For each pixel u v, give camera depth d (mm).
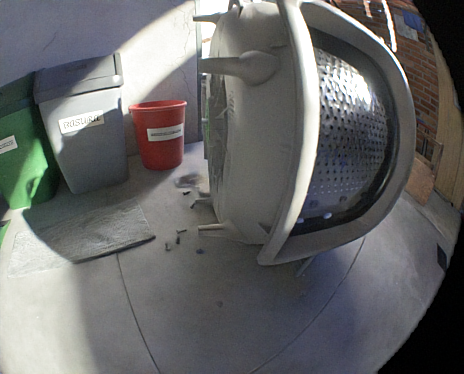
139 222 457
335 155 144
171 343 190
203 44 3113
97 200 554
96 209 512
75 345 147
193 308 255
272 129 136
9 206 446
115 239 397
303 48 87
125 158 631
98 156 561
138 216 477
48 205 512
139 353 166
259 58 121
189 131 981
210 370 138
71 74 415
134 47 656
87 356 134
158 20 633
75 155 518
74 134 486
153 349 176
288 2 85
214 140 327
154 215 495
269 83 130
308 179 111
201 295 280
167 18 644
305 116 96
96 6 474
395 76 93
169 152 694
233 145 192
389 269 174
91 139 523
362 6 515
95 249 364
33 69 475
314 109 95
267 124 139
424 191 252
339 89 127
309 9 101
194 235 426
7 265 249
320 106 131
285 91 122
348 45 150
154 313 244
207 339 196
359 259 258
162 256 369
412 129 88
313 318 184
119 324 214
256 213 180
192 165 770
